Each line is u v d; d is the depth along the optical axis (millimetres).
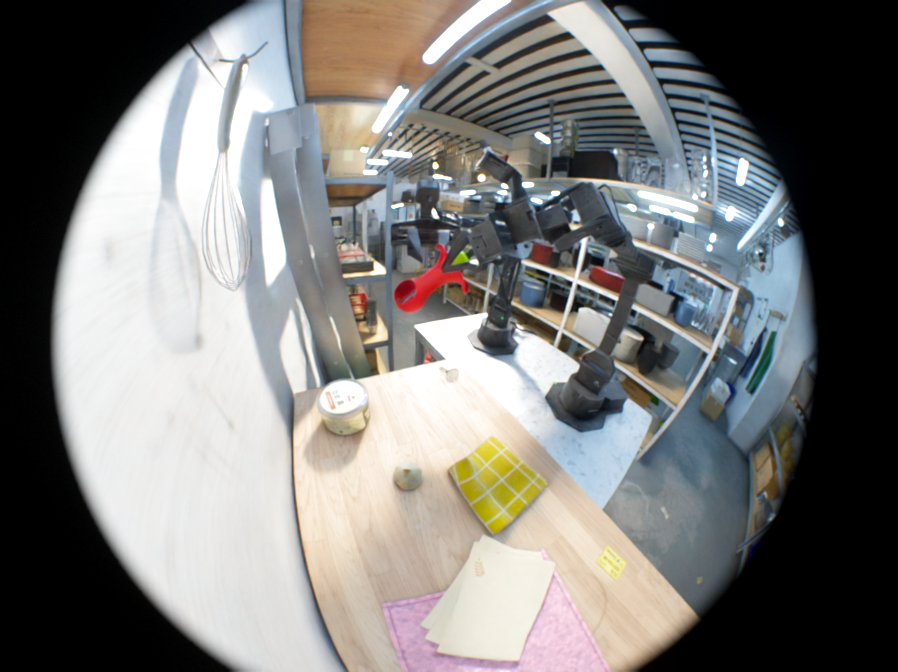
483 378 666
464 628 118
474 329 935
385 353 2221
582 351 1872
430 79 414
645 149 1131
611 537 204
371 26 149
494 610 138
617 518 769
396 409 477
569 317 1912
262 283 372
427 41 229
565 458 414
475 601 153
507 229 227
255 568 93
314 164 355
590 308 1711
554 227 206
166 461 62
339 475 323
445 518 277
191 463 90
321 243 451
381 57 290
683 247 679
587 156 1155
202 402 133
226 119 79
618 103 704
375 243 6210
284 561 147
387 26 158
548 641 78
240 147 177
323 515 254
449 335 893
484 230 201
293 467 341
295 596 113
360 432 412
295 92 351
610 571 150
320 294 504
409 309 334
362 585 171
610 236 218
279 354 447
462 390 546
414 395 520
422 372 600
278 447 303
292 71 235
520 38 437
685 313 762
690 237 616
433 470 354
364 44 218
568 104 1065
